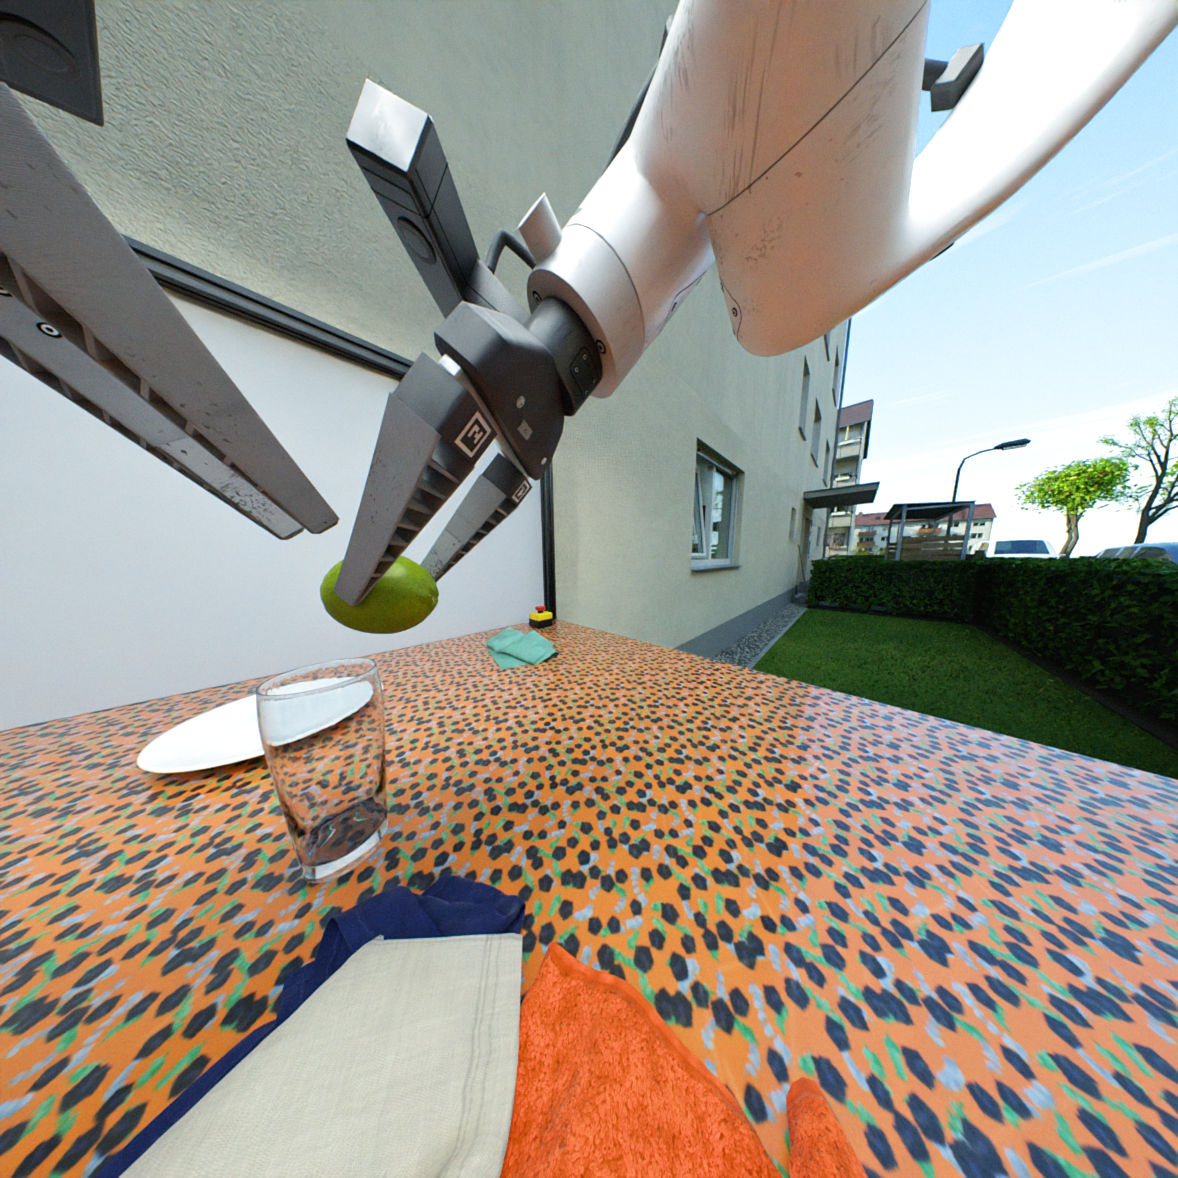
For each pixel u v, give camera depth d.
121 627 0.499
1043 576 2.944
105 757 0.376
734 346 2.671
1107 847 0.252
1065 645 2.593
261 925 0.202
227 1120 0.117
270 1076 0.126
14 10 0.099
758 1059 0.147
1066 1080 0.141
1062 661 2.563
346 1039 0.136
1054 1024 0.157
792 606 6.053
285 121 0.638
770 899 0.216
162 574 0.524
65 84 0.116
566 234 0.140
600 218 0.136
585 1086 0.129
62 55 0.109
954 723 0.438
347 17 0.692
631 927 0.200
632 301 0.148
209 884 0.228
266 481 0.116
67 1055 0.150
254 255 0.625
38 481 0.438
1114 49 0.094
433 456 0.150
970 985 0.172
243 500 0.151
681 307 1.926
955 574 4.495
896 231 0.119
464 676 0.624
